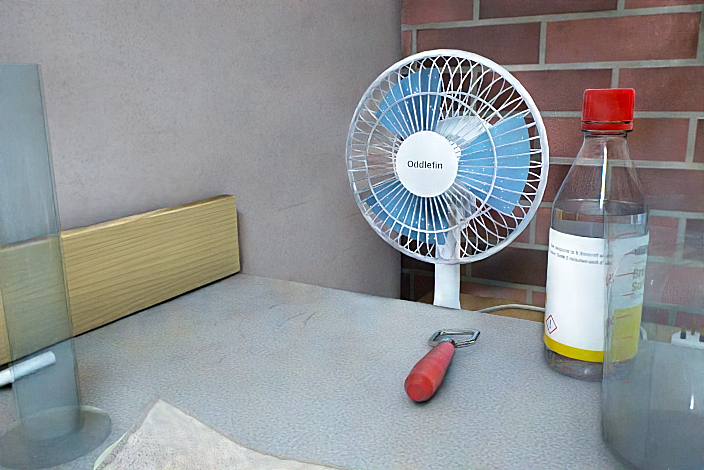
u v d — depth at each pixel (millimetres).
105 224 582
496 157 711
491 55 1048
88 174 579
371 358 510
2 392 461
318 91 903
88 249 564
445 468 360
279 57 814
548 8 989
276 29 803
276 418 418
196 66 686
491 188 719
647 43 931
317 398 445
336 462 368
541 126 712
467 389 455
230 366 499
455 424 407
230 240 735
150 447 327
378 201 796
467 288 1157
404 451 378
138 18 611
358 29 985
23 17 511
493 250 771
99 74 579
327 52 913
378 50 1049
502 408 427
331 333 563
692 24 898
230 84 737
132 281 612
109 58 587
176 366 500
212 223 705
